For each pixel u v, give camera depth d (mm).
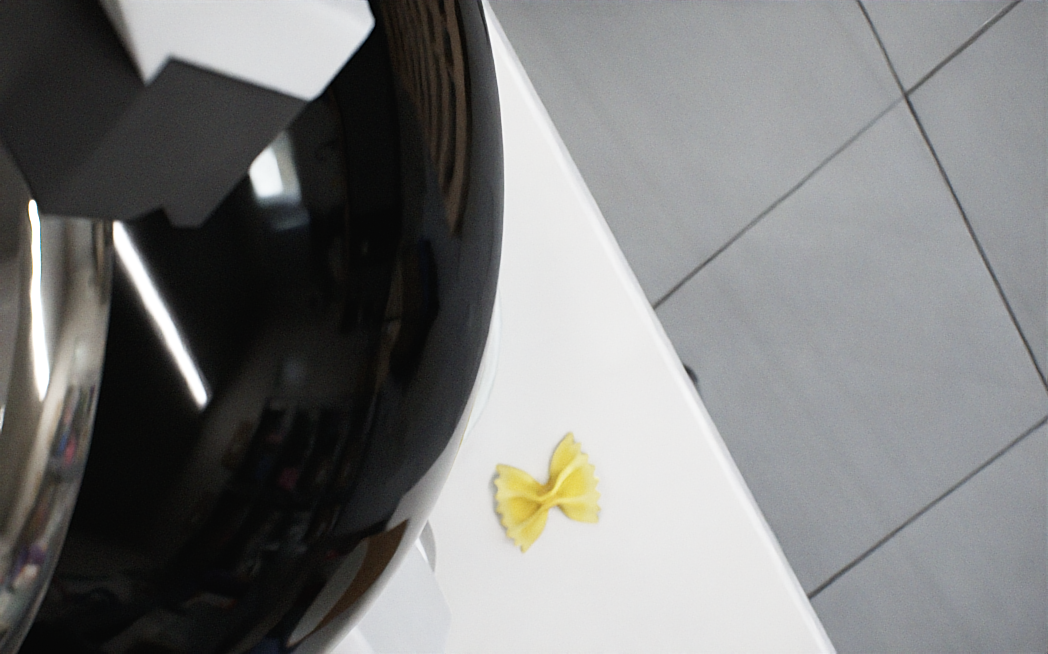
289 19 55
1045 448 1116
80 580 79
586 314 371
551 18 1075
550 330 373
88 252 70
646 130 1088
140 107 51
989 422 1117
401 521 102
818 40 1059
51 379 70
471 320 102
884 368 1115
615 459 380
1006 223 1077
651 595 389
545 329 373
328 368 85
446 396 100
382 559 103
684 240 1105
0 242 68
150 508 79
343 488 90
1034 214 1073
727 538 382
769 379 1126
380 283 87
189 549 82
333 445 88
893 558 1151
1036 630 1154
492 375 354
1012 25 1042
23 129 53
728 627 389
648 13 1066
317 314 83
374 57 86
